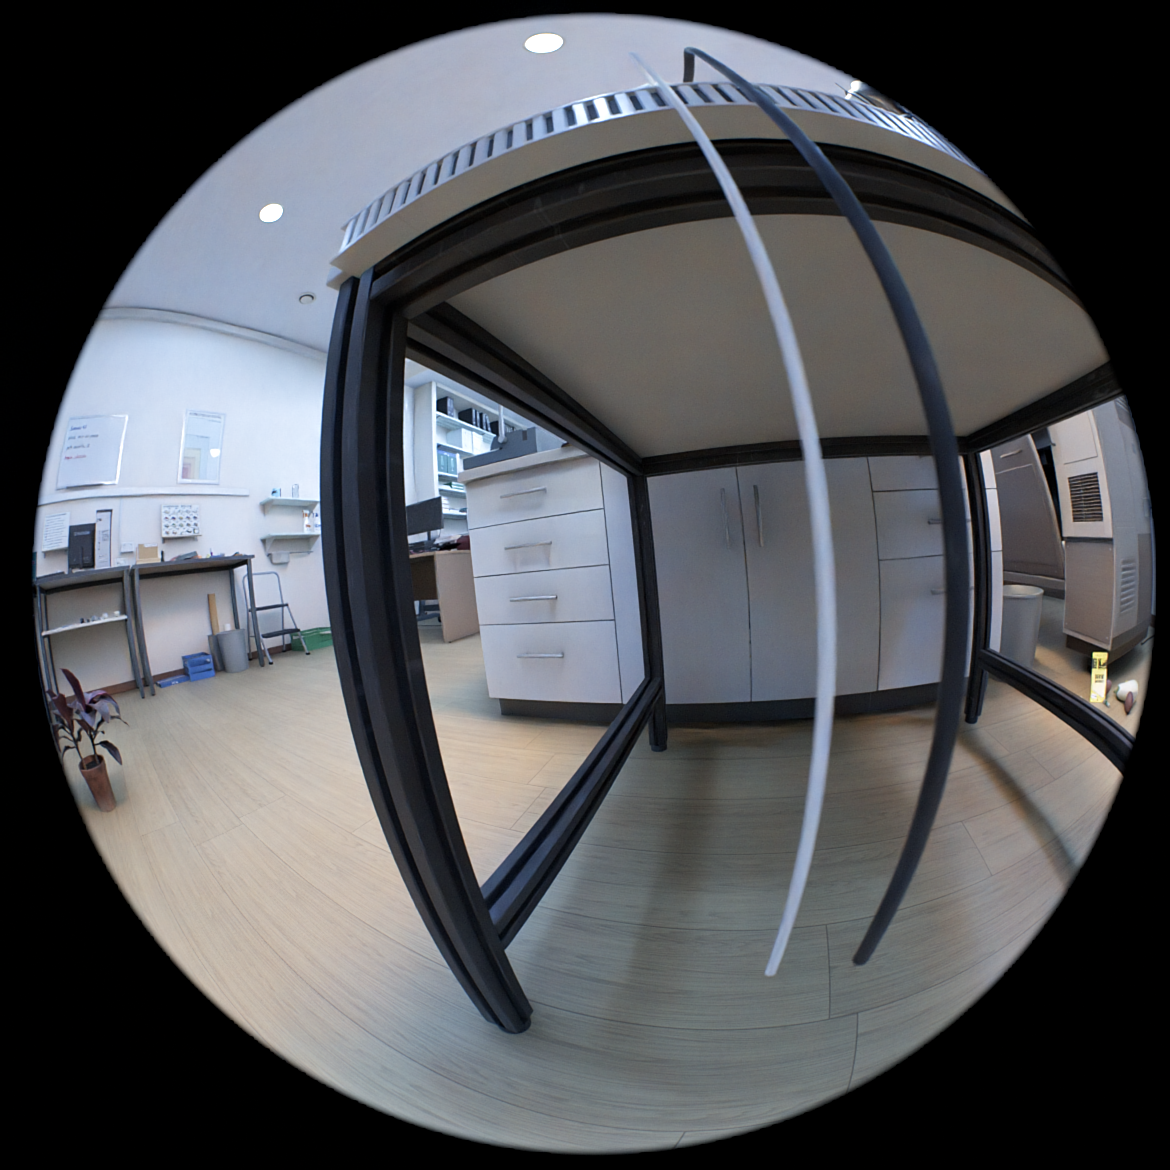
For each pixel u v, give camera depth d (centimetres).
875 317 31.3
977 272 15.6
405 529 25.9
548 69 74.7
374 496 23.2
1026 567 101.4
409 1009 27.2
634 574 121.0
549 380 50.2
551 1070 19.9
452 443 582.6
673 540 116.2
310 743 117.7
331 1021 18.9
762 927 41.4
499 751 116.6
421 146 124.7
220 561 220.7
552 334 38.9
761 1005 26.7
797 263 25.2
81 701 31.6
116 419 116.5
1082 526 56.5
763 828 66.3
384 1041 19.2
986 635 72.8
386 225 15.7
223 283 158.6
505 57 56.5
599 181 14.8
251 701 161.1
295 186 107.7
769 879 51.7
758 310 34.3
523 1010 27.9
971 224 8.4
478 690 182.5
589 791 53.9
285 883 46.8
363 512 22.3
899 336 34.0
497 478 133.5
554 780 97.5
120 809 33.6
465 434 584.1
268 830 62.4
